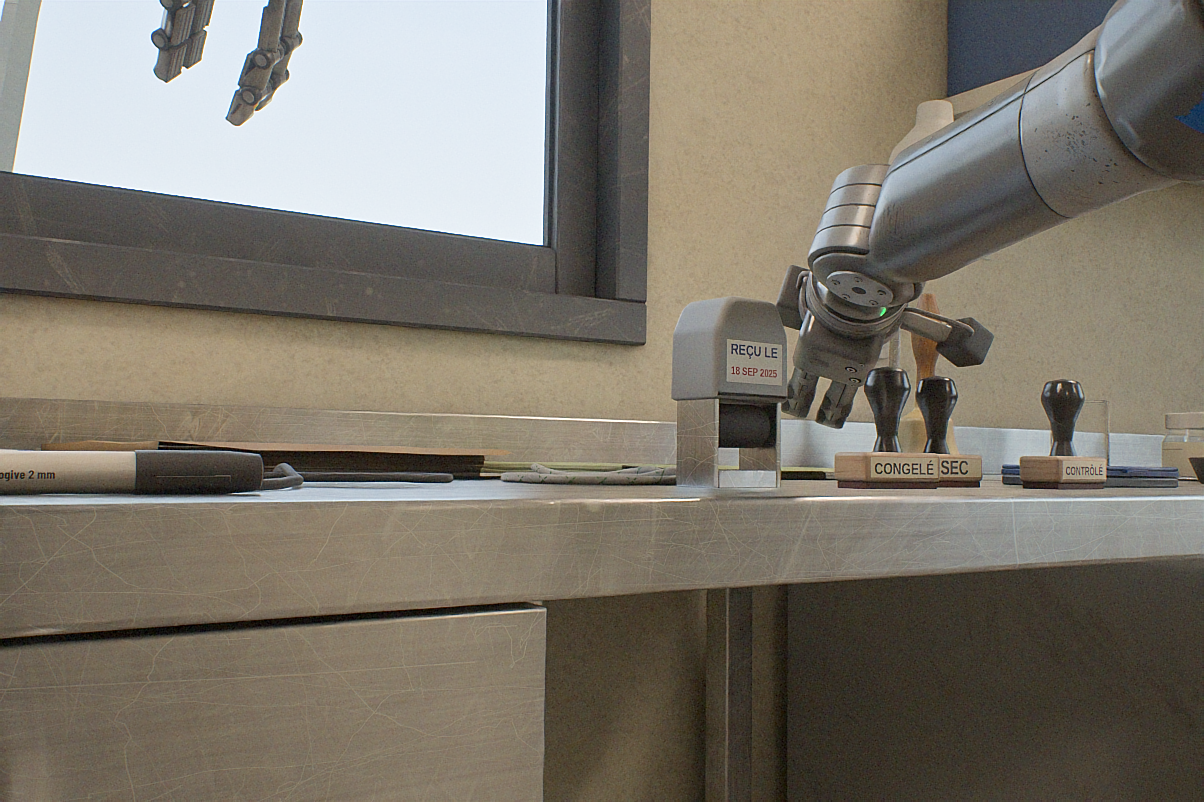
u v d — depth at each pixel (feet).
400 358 3.807
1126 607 3.365
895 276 1.973
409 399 3.819
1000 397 5.554
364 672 1.308
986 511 1.893
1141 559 2.137
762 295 4.720
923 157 1.796
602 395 4.254
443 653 1.364
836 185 2.101
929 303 3.077
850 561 1.713
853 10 5.090
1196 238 6.588
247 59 2.649
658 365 4.406
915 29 5.315
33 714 1.119
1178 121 1.342
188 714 1.199
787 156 4.831
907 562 1.782
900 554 1.774
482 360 3.979
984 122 1.655
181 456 1.369
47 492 1.308
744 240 4.678
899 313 2.282
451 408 3.904
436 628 1.360
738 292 4.648
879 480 2.164
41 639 1.148
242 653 1.232
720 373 2.042
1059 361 5.827
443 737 1.359
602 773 4.186
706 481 2.054
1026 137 1.560
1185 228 6.528
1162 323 6.361
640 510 1.501
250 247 3.630
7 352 3.160
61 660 1.135
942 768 3.906
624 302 4.271
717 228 4.600
